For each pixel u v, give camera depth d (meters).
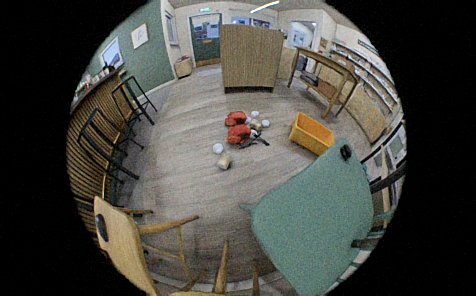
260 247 0.352
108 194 0.285
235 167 0.626
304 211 0.110
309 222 0.098
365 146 0.721
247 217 0.460
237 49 0.662
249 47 0.648
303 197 0.123
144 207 0.424
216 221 0.446
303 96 1.248
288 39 1.540
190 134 0.778
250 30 0.471
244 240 0.383
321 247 0.063
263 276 0.208
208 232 0.405
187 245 0.339
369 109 0.583
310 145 0.650
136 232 0.076
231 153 0.681
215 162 0.645
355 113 1.049
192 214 0.458
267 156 0.668
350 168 0.139
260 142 0.731
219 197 0.524
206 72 1.839
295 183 0.137
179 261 0.252
